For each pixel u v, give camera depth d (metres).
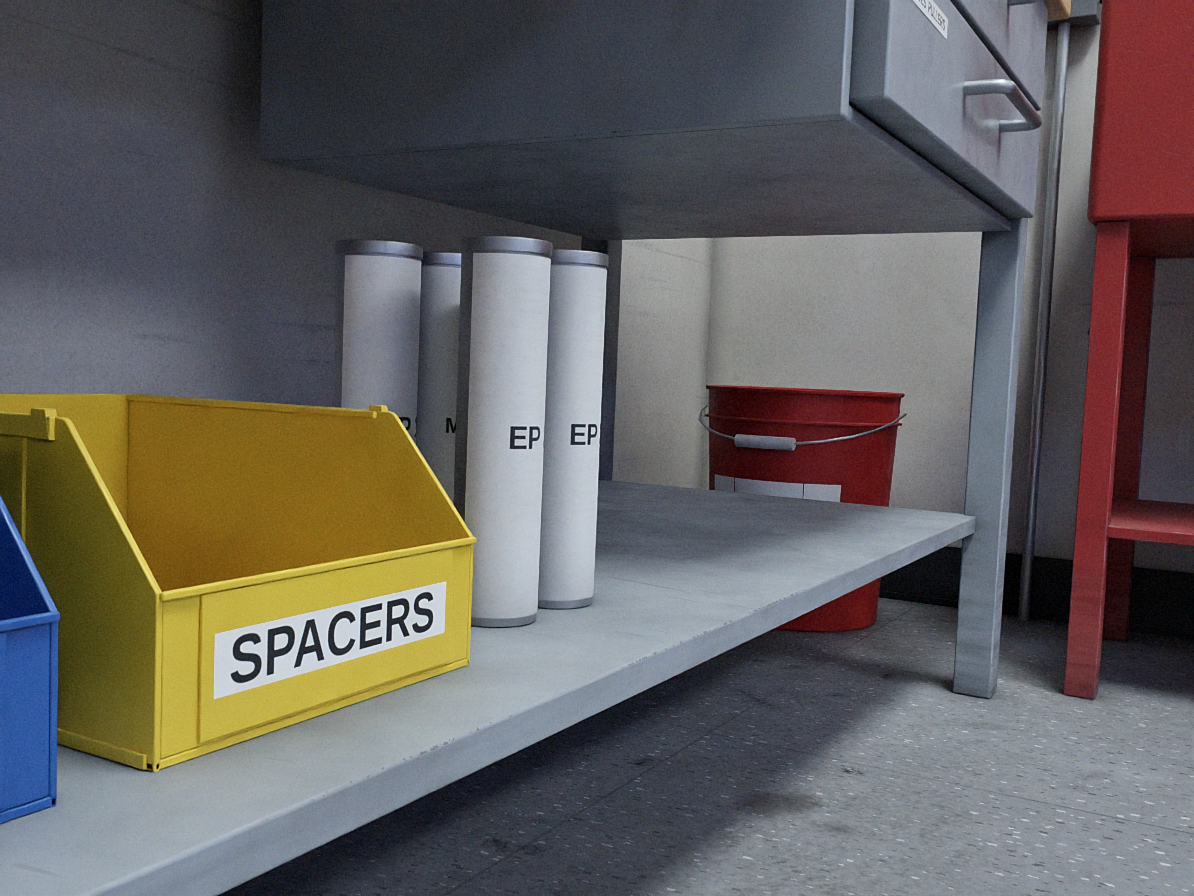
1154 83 1.335
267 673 0.475
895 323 1.993
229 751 0.457
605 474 1.665
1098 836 0.977
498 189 1.195
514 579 0.692
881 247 2.000
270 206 1.198
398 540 0.620
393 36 0.989
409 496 0.615
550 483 0.745
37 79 0.963
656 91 0.867
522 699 0.545
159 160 1.074
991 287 1.368
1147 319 1.711
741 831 0.956
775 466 1.703
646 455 1.983
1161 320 1.787
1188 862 0.930
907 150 0.945
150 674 0.429
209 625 0.446
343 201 1.291
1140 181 1.346
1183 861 0.932
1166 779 1.128
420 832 0.927
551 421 0.743
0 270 0.947
